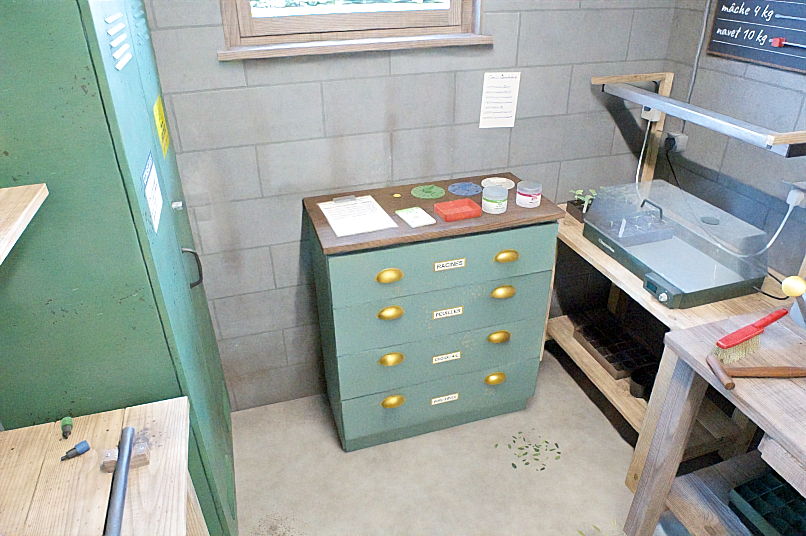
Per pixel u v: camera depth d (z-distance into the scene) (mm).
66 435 1125
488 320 2069
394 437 2278
